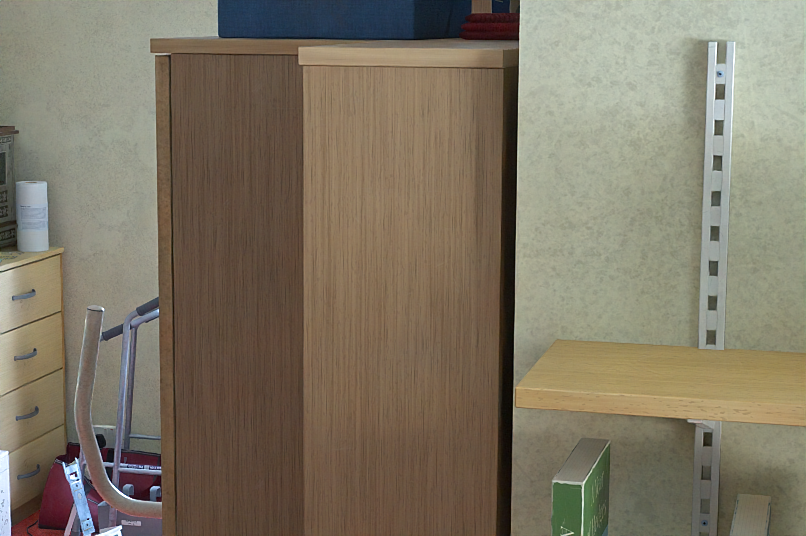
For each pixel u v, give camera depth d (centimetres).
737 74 150.0
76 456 618.3
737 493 155.5
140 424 627.8
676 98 151.6
